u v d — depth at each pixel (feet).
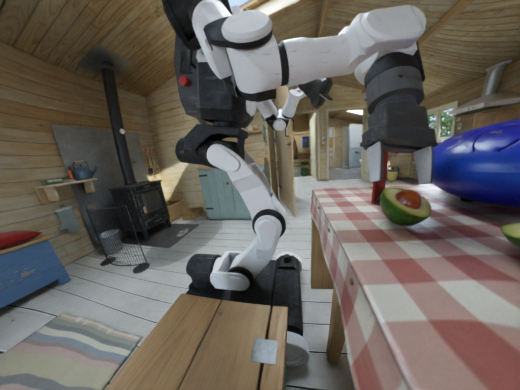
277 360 0.906
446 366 0.210
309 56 0.696
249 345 1.016
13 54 3.346
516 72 5.667
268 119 2.789
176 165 8.066
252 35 0.604
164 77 6.551
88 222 4.778
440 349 0.230
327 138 13.594
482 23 4.666
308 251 4.346
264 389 0.754
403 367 0.218
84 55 3.977
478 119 5.825
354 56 0.703
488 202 0.656
